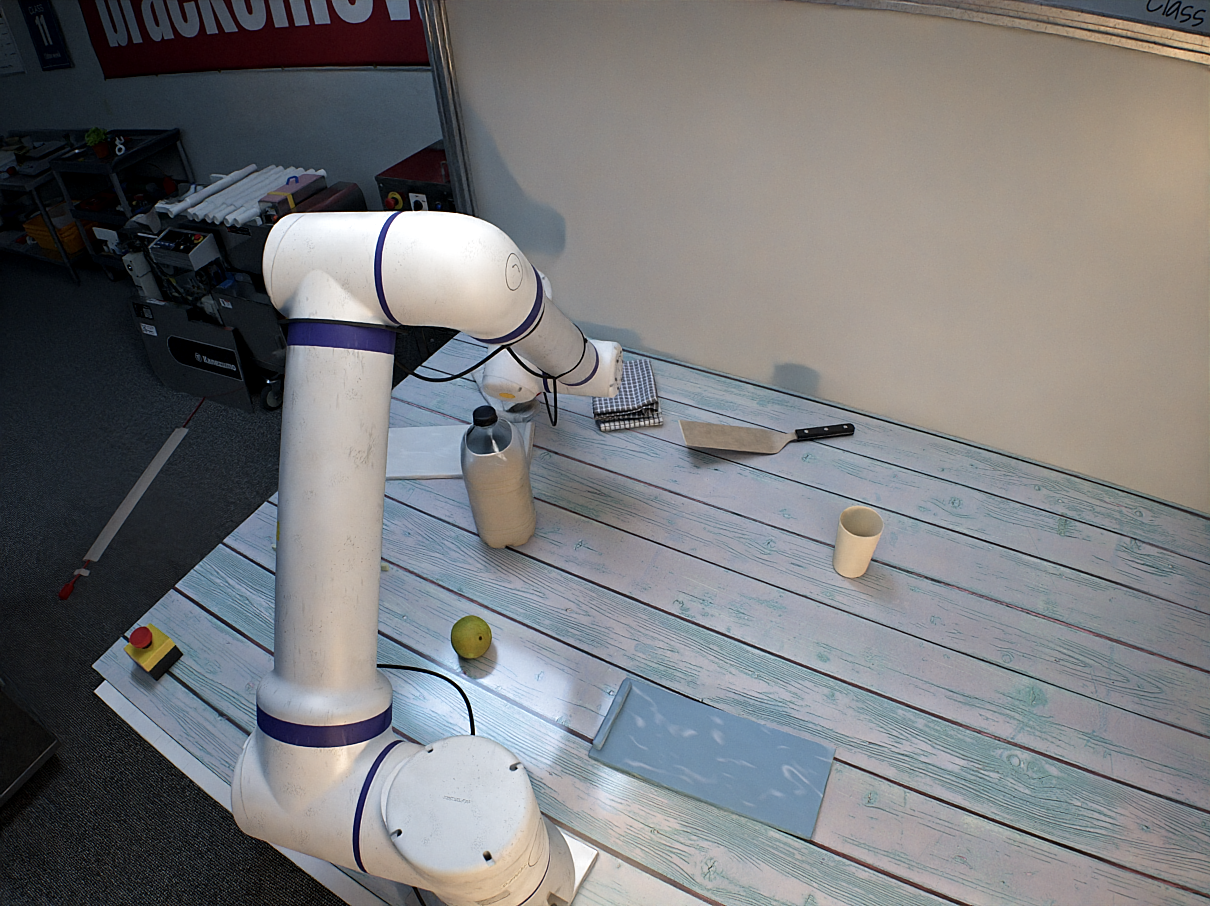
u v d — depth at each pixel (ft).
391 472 5.024
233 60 10.644
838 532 3.996
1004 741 3.305
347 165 11.063
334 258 2.339
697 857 3.067
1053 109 3.369
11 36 13.065
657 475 4.876
